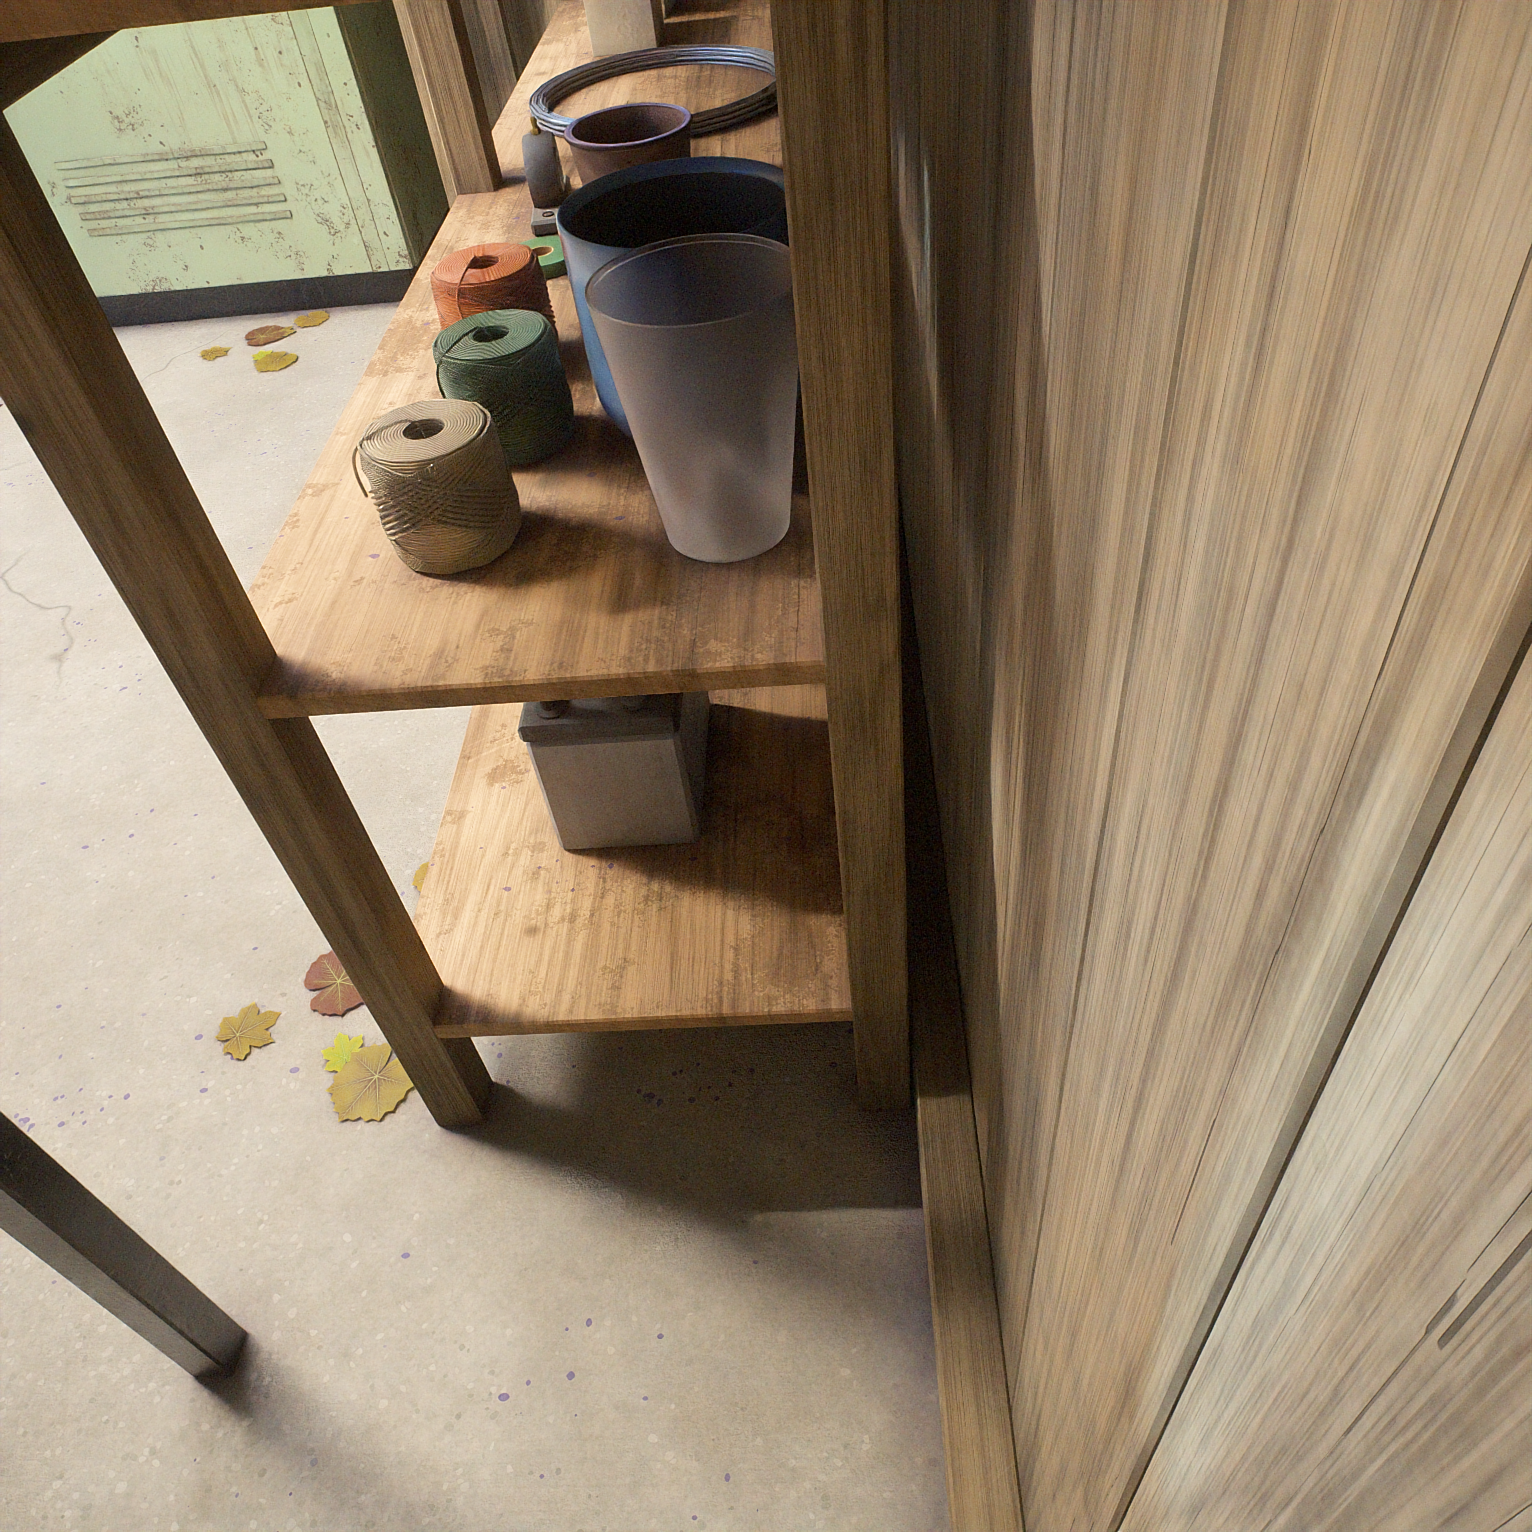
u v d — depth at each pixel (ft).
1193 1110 0.945
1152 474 0.956
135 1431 3.003
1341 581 0.602
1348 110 0.563
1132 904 1.119
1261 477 0.708
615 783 3.338
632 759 3.269
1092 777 1.275
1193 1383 0.996
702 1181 3.331
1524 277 0.428
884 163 1.608
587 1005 3.162
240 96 6.843
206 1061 3.770
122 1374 3.106
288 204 7.268
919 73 2.926
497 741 3.935
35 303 1.757
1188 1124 0.963
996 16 1.631
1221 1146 0.874
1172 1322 1.058
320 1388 3.034
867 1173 3.302
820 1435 2.849
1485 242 0.452
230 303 7.888
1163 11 0.851
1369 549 0.568
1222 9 0.728
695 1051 3.628
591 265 2.442
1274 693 0.708
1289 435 0.660
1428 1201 0.547
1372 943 0.599
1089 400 1.178
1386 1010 0.579
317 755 2.573
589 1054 3.656
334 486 2.873
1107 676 1.170
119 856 4.454
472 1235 3.283
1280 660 0.695
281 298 7.861
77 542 6.083
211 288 7.817
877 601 2.133
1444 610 0.500
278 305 7.895
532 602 2.462
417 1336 3.103
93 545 2.064
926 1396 2.888
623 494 2.724
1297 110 0.623
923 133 2.902
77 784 4.764
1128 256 0.991
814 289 1.731
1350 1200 0.638
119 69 6.750
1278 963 0.729
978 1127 3.011
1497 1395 0.494
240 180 7.163
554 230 3.873
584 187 2.645
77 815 4.635
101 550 2.071
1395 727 0.552
